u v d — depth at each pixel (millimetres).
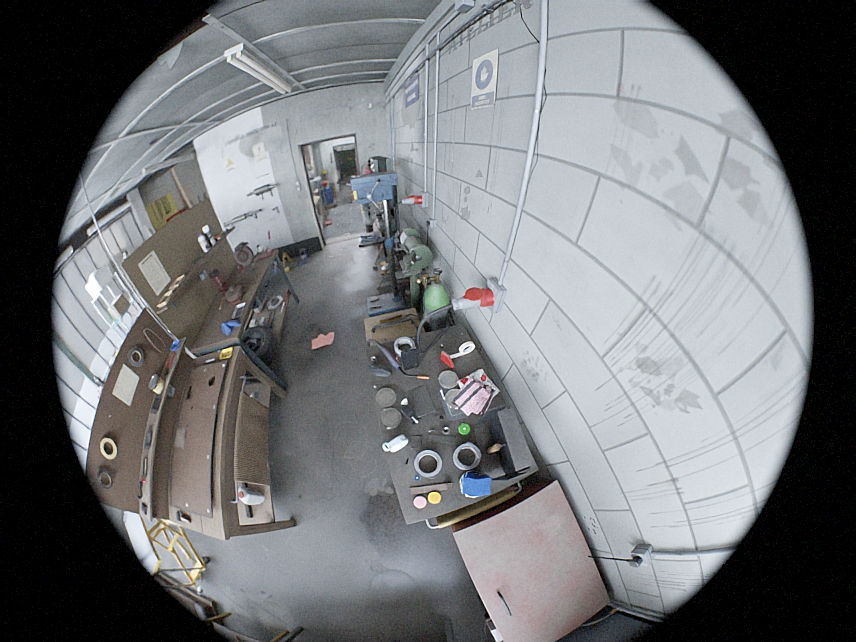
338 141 5927
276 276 3062
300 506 1005
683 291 208
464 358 1086
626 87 130
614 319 389
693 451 153
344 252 3527
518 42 248
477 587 315
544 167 457
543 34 165
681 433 196
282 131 1866
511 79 375
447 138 917
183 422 607
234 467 633
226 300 1371
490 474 682
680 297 216
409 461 727
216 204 2066
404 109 1430
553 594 229
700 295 172
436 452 757
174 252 818
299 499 1044
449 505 601
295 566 614
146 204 1299
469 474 622
